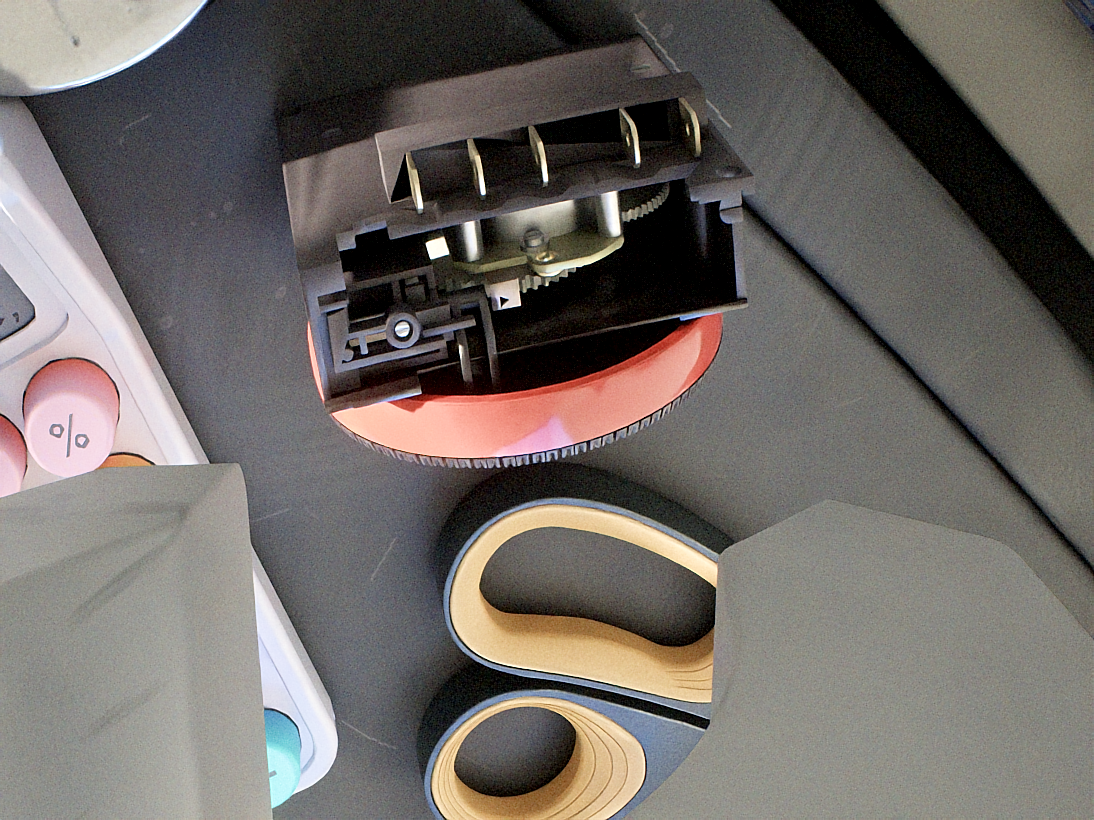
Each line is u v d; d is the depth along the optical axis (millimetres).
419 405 250
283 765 345
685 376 254
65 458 296
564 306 258
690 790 70
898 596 95
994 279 320
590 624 354
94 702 104
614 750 367
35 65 260
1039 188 439
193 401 317
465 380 250
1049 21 407
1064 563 366
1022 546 362
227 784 128
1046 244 580
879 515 116
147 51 262
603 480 333
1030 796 69
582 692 356
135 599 106
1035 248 585
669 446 336
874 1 404
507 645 347
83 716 103
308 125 274
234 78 279
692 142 235
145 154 285
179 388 314
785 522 110
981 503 353
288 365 315
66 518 111
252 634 138
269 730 344
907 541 109
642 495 336
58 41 258
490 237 253
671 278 259
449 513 339
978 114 424
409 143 239
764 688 78
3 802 97
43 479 309
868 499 349
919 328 325
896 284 319
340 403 248
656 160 239
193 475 125
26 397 296
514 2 278
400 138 241
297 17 274
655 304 254
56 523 110
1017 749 73
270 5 272
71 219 278
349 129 269
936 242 314
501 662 347
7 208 257
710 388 329
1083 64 415
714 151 238
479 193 237
